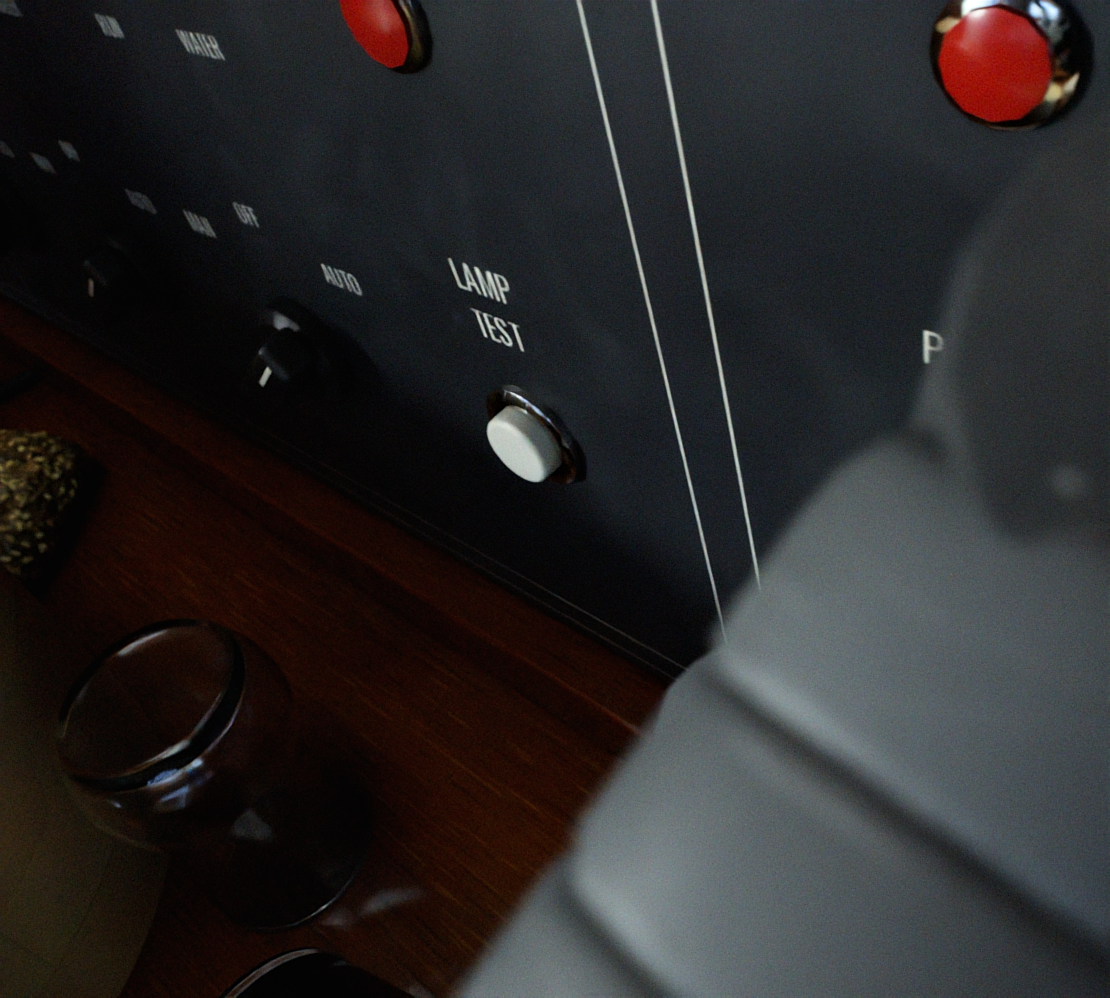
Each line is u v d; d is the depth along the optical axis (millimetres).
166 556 432
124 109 276
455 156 189
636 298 182
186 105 249
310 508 387
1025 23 104
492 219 195
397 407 288
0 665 278
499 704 343
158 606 413
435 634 363
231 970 304
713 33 133
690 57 138
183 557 429
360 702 357
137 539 444
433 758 335
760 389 176
